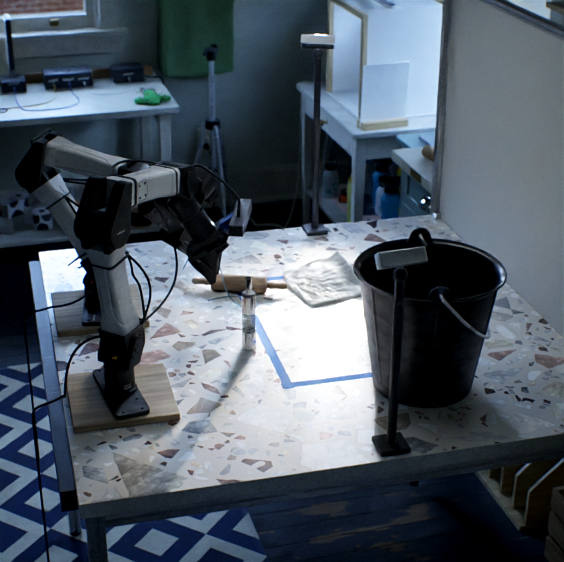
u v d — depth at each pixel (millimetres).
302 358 2483
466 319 2188
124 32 5311
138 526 3404
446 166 3151
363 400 2321
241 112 5689
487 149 2872
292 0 5523
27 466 3689
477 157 2938
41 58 5302
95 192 2122
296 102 5749
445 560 3269
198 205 2367
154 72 5402
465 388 2309
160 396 2303
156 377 2373
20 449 3779
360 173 4598
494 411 2283
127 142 5589
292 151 5854
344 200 5177
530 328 2614
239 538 3353
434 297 2137
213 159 5112
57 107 4862
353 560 3270
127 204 2116
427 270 2421
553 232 2567
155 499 2030
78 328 2575
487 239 2930
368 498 3545
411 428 2225
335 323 2636
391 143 4588
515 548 3318
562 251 2534
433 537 3367
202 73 5435
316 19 5597
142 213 2502
